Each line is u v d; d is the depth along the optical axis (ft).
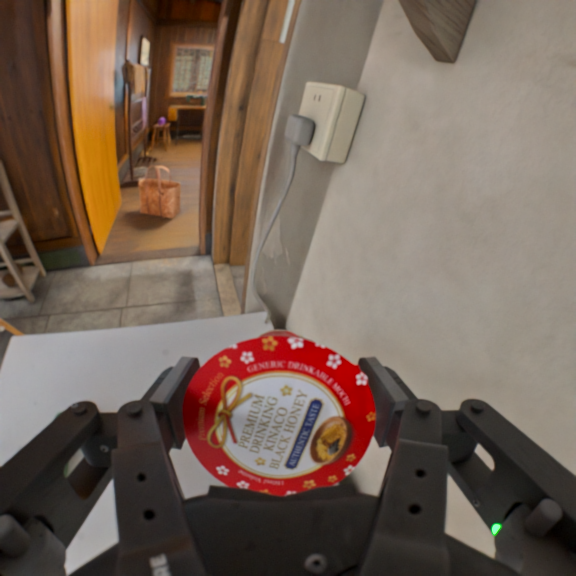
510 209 0.367
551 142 0.252
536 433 0.297
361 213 0.830
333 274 1.040
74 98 2.662
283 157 1.402
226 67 3.217
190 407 0.248
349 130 0.764
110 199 5.788
